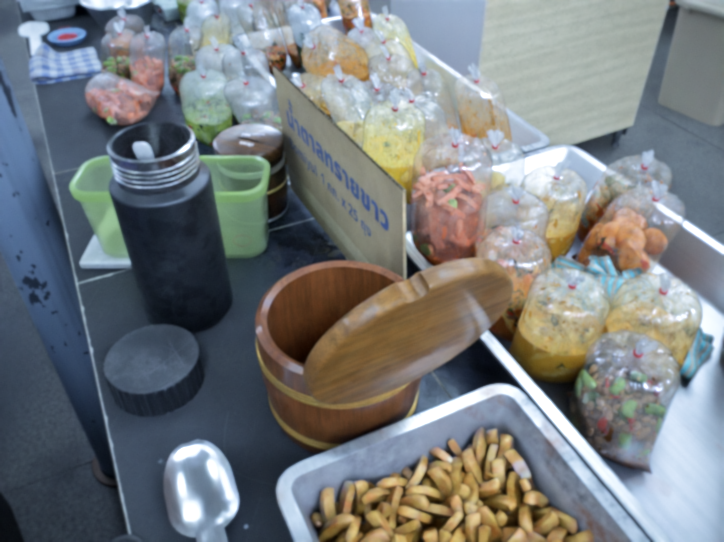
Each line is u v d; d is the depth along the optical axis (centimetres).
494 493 59.3
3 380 193.9
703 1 292.1
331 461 57.1
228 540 58.9
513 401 62.4
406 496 57.8
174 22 161.7
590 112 272.4
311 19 126.2
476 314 49.4
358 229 80.0
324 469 57.0
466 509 56.0
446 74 123.8
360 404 58.6
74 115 123.5
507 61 234.2
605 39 251.6
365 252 80.6
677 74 315.7
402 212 66.3
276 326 67.4
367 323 41.4
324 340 43.0
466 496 57.6
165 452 66.1
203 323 78.6
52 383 192.9
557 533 55.3
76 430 179.9
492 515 56.0
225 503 60.9
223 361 75.5
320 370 44.1
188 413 69.8
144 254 71.1
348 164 75.4
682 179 276.2
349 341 42.2
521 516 55.9
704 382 72.1
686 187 271.4
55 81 135.0
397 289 41.6
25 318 214.1
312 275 68.1
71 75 136.3
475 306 47.8
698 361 74.2
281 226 95.7
